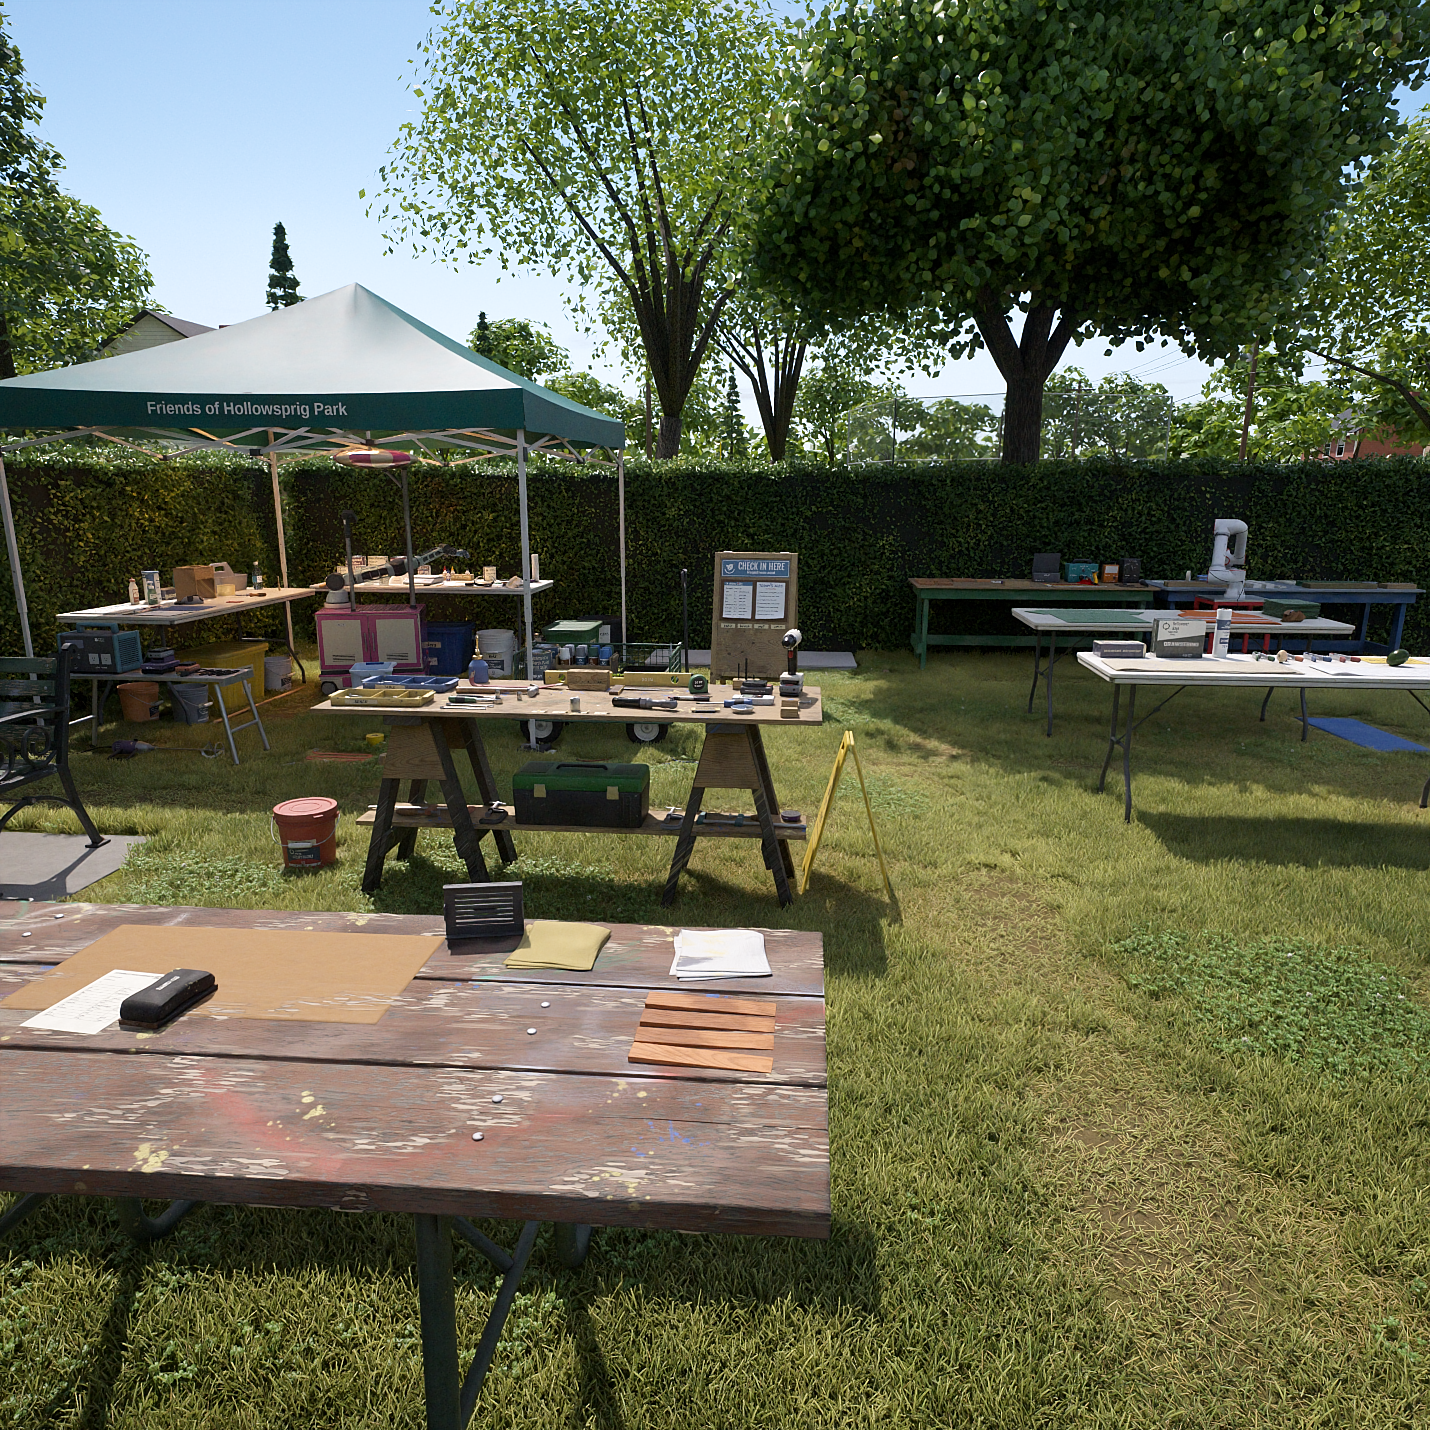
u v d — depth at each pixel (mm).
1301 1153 2355
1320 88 7237
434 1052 1432
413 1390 1736
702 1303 1931
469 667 4099
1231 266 8301
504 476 9356
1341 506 8773
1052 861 4186
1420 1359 1833
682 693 3918
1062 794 5072
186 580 7015
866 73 7526
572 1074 1389
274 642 9439
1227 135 7645
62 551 6813
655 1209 1140
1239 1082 2675
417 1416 1704
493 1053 1429
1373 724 6789
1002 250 7053
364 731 6285
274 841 4411
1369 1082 2704
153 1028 1496
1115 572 8665
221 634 8592
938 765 5695
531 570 9528
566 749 5948
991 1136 2473
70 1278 1981
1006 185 7126
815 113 7558
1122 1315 1952
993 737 6260
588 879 4003
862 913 3728
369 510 9476
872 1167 2306
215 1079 1369
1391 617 8933
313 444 8789
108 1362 1819
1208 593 8265
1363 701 7244
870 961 3315
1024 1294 1956
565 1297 1925
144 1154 1220
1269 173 7385
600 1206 1145
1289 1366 1843
